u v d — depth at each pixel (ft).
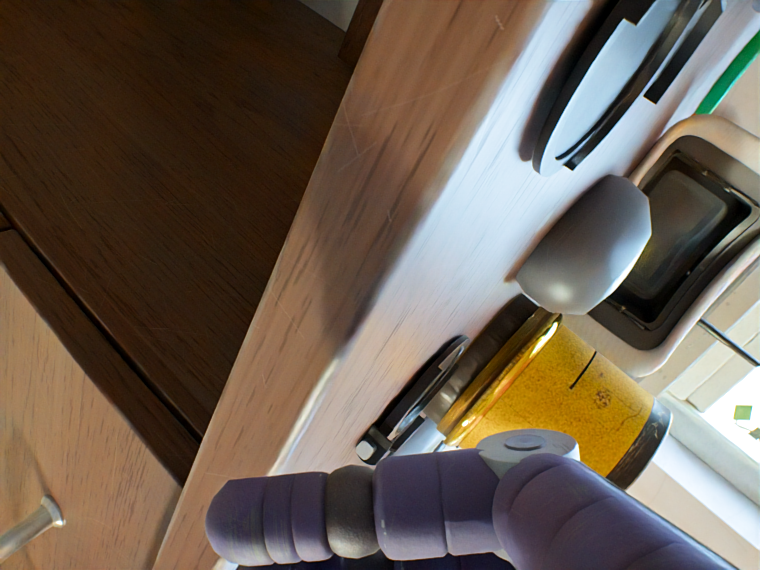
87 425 0.788
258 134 1.485
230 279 0.998
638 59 0.398
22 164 0.987
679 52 0.434
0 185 0.922
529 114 0.318
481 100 0.261
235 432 0.458
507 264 0.672
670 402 2.858
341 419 0.504
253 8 2.392
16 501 1.134
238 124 1.479
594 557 0.187
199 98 1.497
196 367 0.819
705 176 1.279
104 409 0.738
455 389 1.001
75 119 1.169
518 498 0.251
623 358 1.253
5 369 0.928
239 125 1.477
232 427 0.458
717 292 1.222
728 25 0.826
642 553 0.177
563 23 0.260
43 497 0.994
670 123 1.210
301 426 0.411
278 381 0.407
